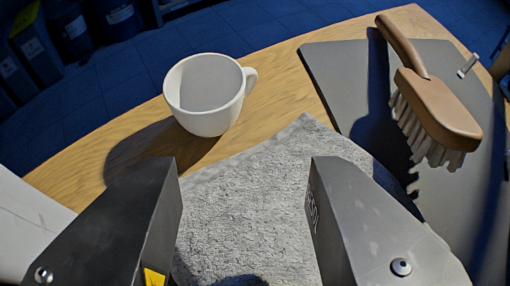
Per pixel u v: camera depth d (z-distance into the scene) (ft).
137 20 5.211
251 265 0.412
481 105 0.886
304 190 0.599
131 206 0.245
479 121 0.842
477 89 0.933
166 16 5.713
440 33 1.141
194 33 5.347
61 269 0.168
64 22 4.129
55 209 0.404
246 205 0.552
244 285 0.383
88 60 5.101
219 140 0.805
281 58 0.968
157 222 0.246
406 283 0.164
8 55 3.431
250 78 0.788
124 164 0.766
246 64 0.952
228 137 0.810
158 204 0.253
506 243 0.587
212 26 5.453
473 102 0.891
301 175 0.631
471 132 0.487
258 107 0.861
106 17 4.657
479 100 0.900
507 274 0.526
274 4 5.894
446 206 0.680
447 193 0.701
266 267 0.407
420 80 0.682
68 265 0.174
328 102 0.858
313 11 5.795
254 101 0.872
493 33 6.584
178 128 0.825
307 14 5.717
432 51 1.030
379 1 6.313
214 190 0.605
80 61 5.108
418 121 0.629
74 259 0.181
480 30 6.447
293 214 0.540
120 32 5.095
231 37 5.259
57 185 0.726
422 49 1.029
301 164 0.655
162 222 0.262
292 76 0.926
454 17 6.532
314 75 0.914
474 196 0.689
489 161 0.751
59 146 4.074
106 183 0.736
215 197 0.584
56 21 4.031
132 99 4.522
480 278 0.547
